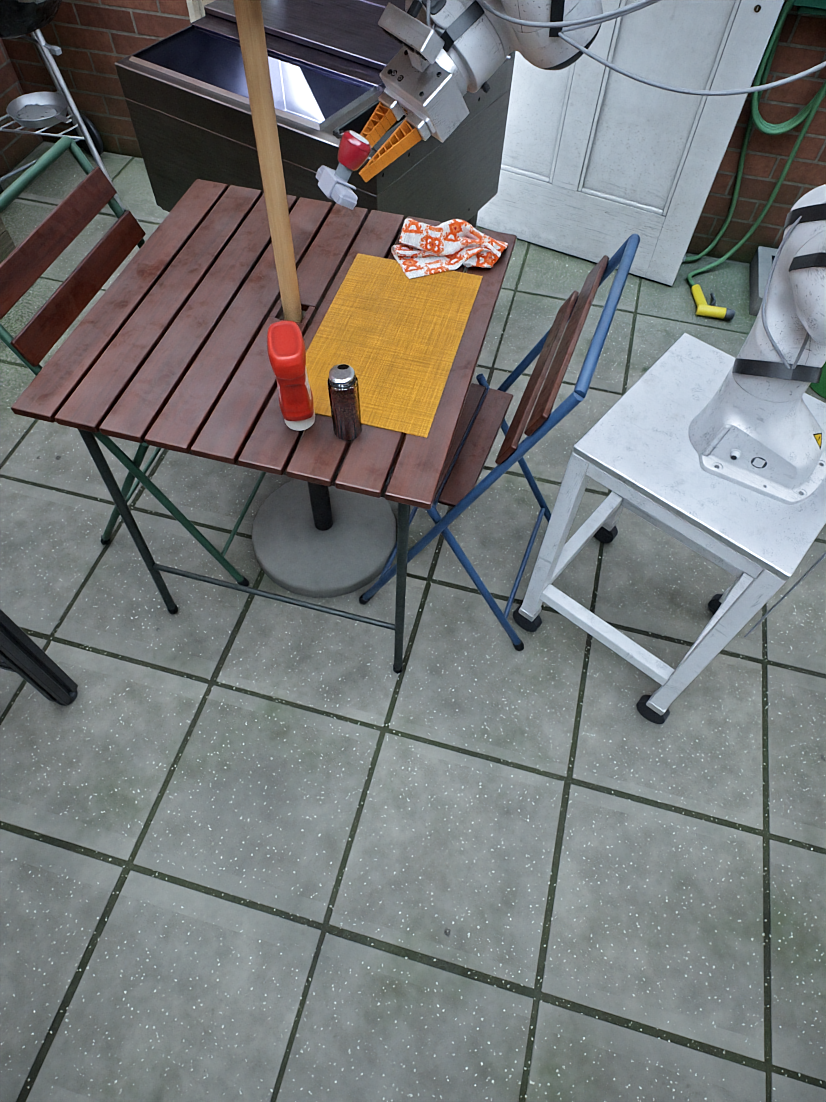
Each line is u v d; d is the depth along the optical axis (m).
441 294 1.272
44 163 1.253
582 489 1.238
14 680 1.608
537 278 2.465
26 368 2.168
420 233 1.302
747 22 1.806
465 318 1.236
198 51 1.801
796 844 1.448
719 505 1.090
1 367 2.168
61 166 2.801
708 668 1.659
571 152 2.258
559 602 1.512
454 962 1.318
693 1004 1.289
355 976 1.302
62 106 2.502
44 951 1.314
